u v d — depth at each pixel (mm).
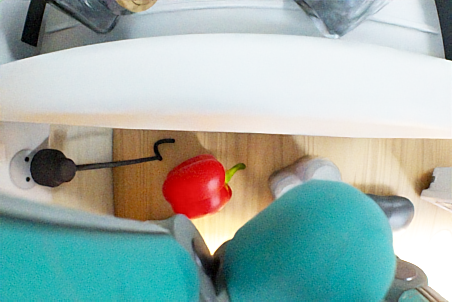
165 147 300
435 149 259
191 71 60
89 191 258
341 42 57
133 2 73
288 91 58
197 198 228
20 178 146
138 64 62
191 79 60
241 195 291
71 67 64
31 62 67
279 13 96
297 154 283
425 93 53
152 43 62
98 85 63
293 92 58
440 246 259
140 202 306
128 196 308
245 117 66
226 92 60
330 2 71
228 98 60
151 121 101
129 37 103
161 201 303
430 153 260
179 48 60
